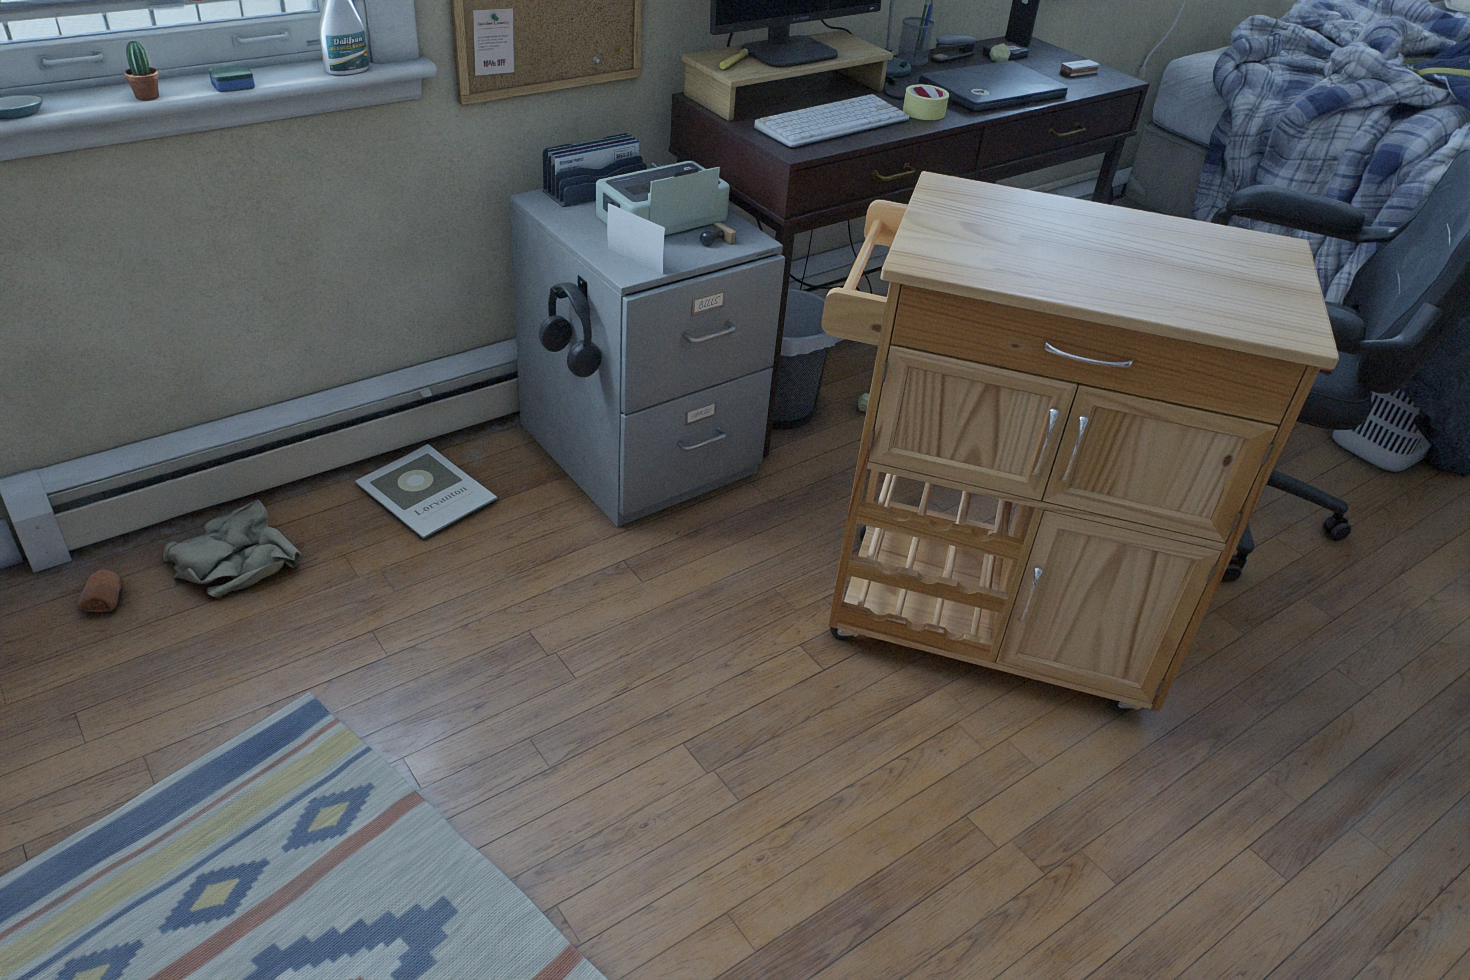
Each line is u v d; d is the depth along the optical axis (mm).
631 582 2492
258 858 1895
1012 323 1835
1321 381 2407
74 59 2010
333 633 2309
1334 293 3164
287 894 1848
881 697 2285
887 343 1920
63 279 2160
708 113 2565
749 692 2269
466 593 2427
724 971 1809
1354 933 1950
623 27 2556
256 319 2431
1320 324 1786
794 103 2656
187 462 2468
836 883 1947
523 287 2630
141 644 2249
